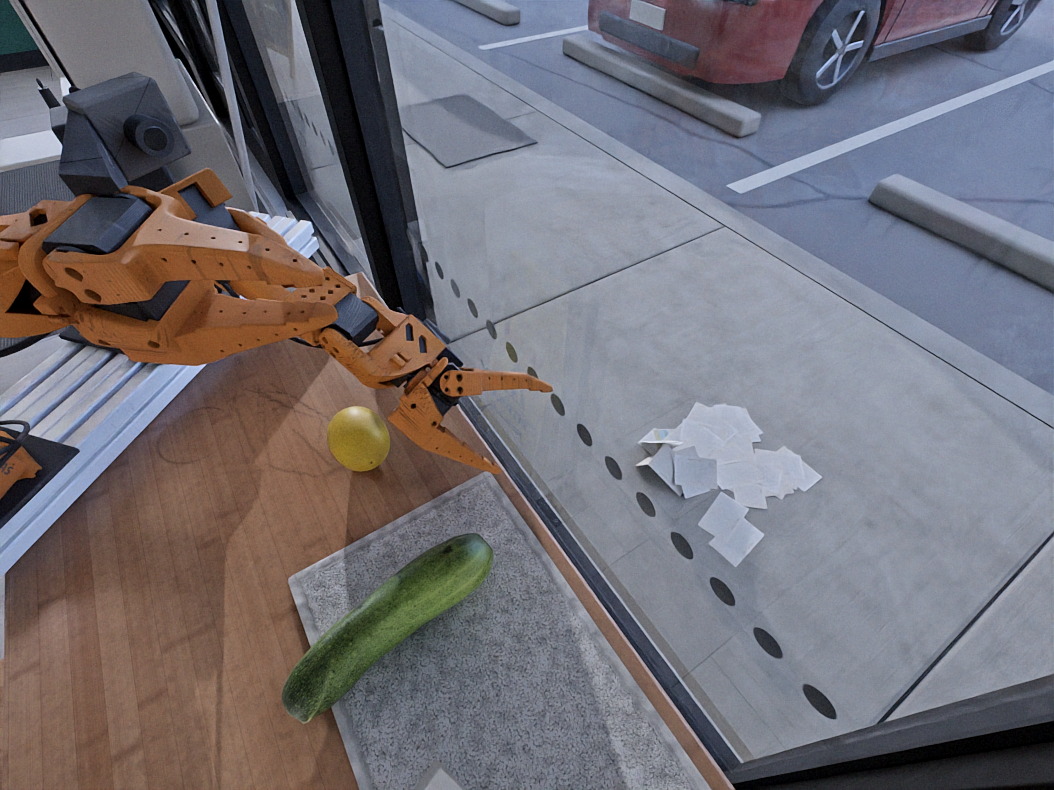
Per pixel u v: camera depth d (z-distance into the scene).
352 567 0.419
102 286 0.184
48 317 0.194
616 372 1.822
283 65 3.827
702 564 1.370
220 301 0.226
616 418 1.688
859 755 0.423
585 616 0.396
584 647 0.381
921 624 1.274
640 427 1.665
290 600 0.406
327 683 0.335
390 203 0.966
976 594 1.323
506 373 0.409
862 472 1.559
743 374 1.820
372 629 0.352
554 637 0.386
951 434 1.655
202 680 0.369
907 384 1.794
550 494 1.165
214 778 0.333
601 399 1.740
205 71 3.001
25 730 0.349
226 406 0.533
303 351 0.586
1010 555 1.392
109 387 0.496
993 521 1.457
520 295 2.096
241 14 1.500
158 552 0.431
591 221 2.463
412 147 2.961
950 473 1.559
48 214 0.220
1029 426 1.678
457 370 0.390
